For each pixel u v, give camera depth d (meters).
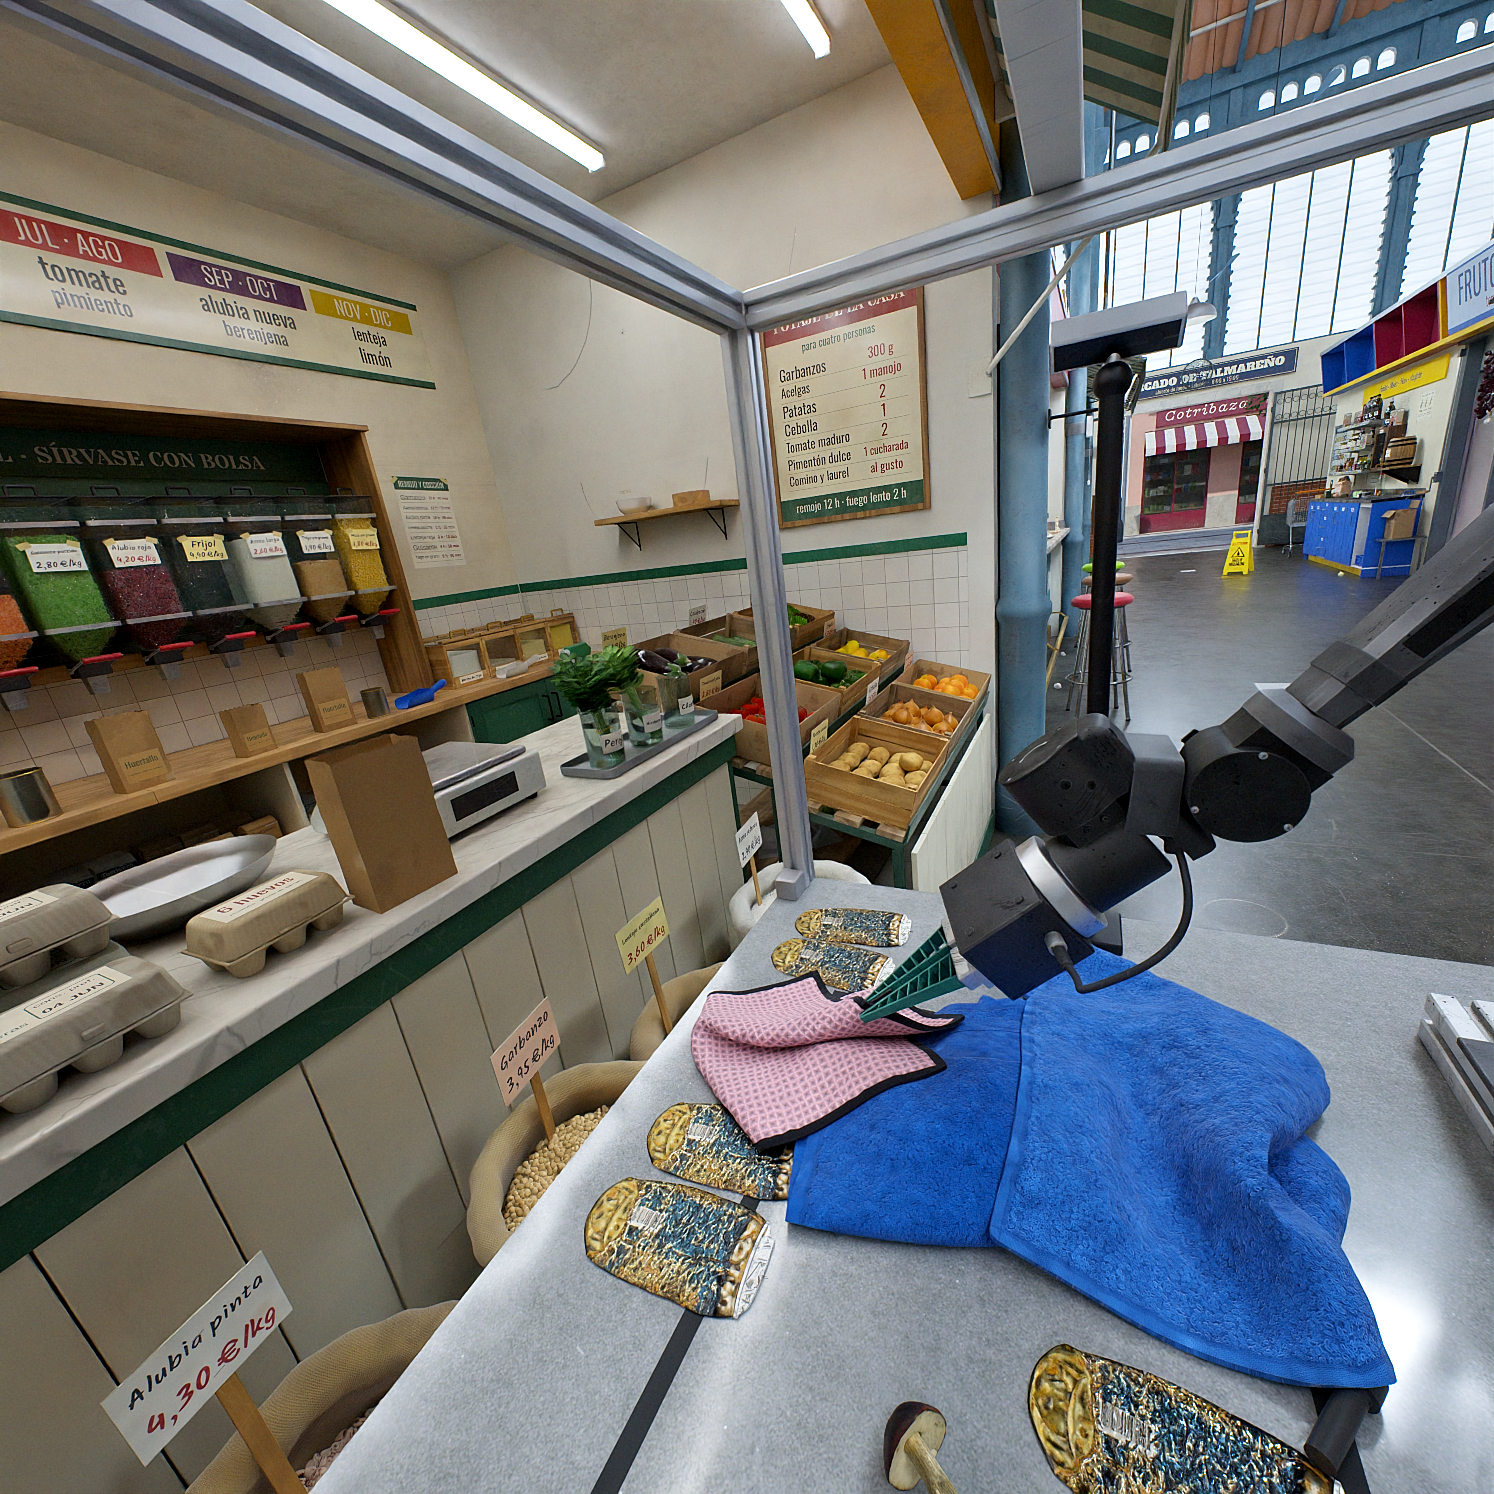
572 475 3.282
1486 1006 0.462
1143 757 0.386
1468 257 6.063
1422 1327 0.328
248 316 2.478
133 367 2.202
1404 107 0.405
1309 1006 0.533
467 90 1.968
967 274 2.256
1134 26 1.516
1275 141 0.434
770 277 2.550
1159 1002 0.534
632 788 1.282
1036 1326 0.349
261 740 2.148
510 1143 0.942
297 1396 0.704
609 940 1.308
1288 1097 0.411
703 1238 0.412
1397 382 8.181
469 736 2.839
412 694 2.684
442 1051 0.976
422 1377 0.361
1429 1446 0.289
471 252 3.061
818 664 2.385
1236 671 4.722
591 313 2.944
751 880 1.614
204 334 2.360
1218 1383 0.317
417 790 0.913
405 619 2.807
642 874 1.397
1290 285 11.487
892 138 2.226
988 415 2.367
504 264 3.064
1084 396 5.998
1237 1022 0.485
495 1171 0.893
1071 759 0.396
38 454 1.999
